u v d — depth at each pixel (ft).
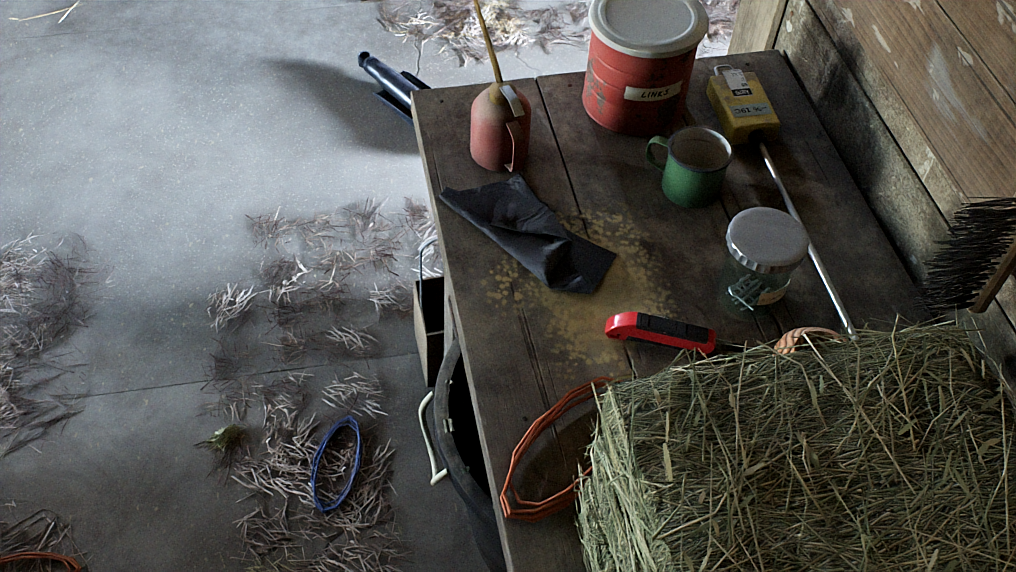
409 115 9.431
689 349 4.258
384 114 9.445
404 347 7.795
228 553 6.774
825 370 3.102
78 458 7.240
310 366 7.700
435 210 4.822
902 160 4.524
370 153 9.125
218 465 7.187
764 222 4.190
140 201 8.801
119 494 7.058
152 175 8.996
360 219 8.629
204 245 8.474
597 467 3.356
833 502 2.833
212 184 8.915
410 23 10.277
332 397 7.515
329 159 9.086
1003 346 3.981
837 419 2.990
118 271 8.314
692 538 2.774
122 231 8.587
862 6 4.553
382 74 9.483
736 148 5.041
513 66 9.843
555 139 5.132
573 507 3.849
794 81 5.346
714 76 5.205
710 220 4.745
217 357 7.749
